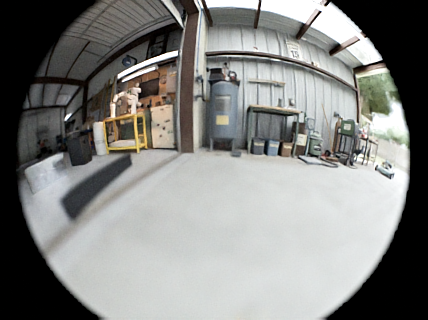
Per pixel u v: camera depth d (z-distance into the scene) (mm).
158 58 1863
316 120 1913
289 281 193
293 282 181
